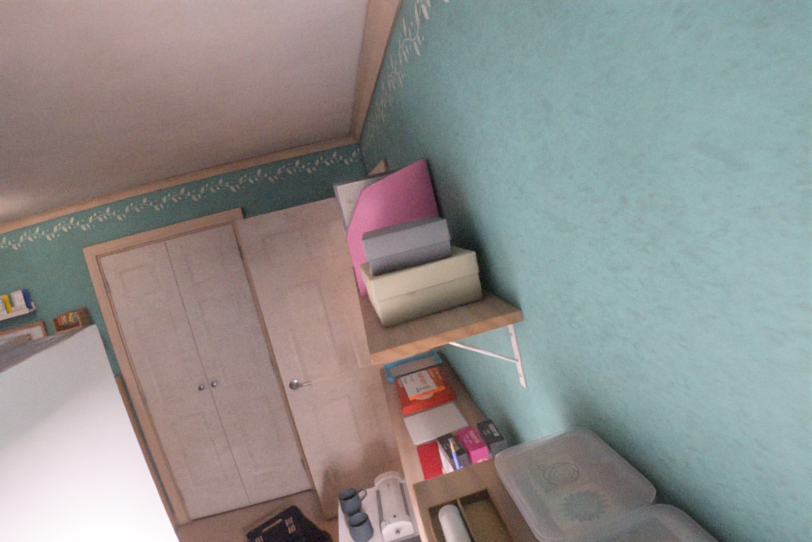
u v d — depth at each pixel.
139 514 0.754
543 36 0.454
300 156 3.114
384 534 1.579
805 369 0.247
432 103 0.954
